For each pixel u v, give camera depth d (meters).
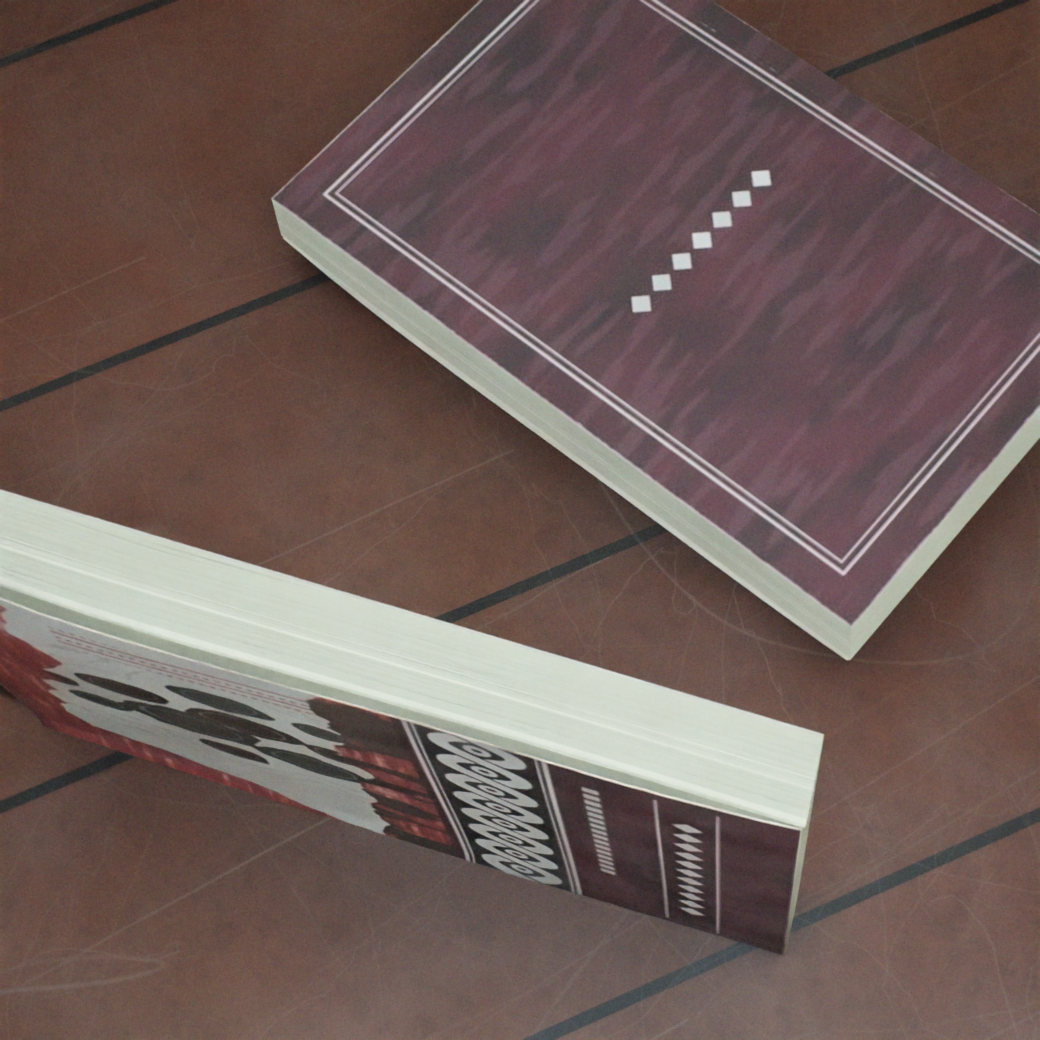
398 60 0.686
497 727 0.458
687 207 0.633
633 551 0.614
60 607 0.476
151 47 0.693
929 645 0.599
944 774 0.584
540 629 0.606
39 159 0.678
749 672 0.598
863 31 0.681
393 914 0.576
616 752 0.455
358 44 0.689
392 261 0.629
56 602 0.475
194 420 0.638
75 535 0.480
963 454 0.598
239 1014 0.568
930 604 0.604
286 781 0.566
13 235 0.667
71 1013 0.570
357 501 0.625
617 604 0.608
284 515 0.624
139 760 0.597
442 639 0.466
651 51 0.657
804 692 0.595
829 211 0.631
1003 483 0.617
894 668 0.597
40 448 0.637
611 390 0.609
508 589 0.612
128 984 0.572
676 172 0.638
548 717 0.458
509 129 0.646
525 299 0.622
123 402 0.642
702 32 0.659
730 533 0.590
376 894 0.579
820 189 0.635
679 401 0.607
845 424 0.603
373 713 0.463
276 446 0.633
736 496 0.595
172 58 0.691
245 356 0.646
